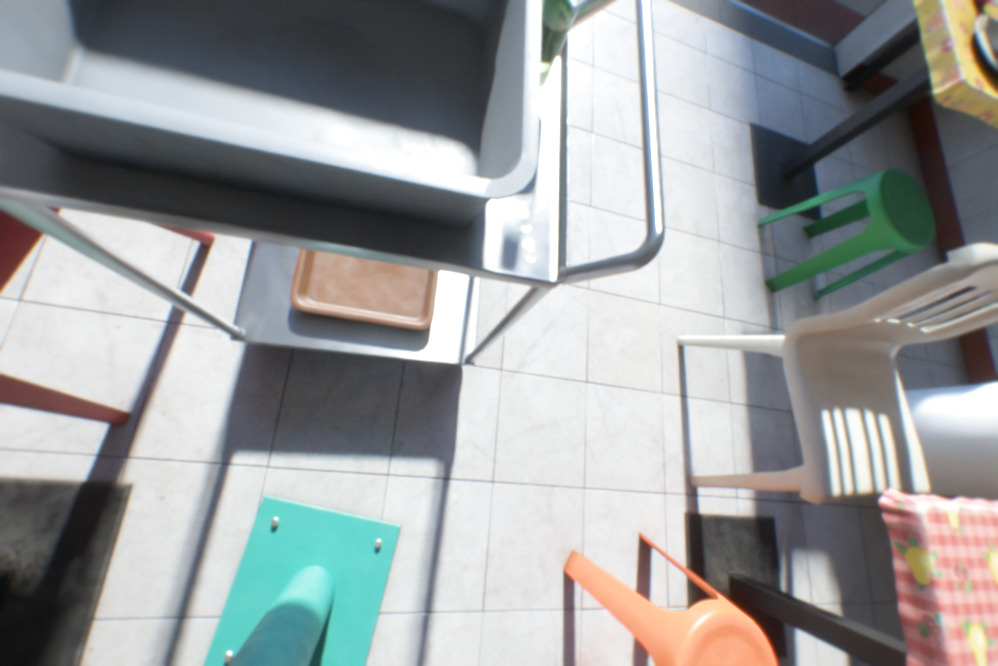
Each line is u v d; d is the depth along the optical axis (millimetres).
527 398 1273
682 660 777
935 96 1083
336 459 1075
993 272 828
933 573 623
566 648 1139
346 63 487
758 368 1584
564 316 1379
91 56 404
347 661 973
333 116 467
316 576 937
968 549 655
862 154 2132
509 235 505
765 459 1494
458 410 1200
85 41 405
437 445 1160
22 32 353
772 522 1431
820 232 1795
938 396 1316
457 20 552
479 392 1231
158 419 980
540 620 1136
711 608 832
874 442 1075
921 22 1144
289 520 1003
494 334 774
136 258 1043
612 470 1303
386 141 480
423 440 1151
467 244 485
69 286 988
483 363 1256
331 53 484
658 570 1273
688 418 1435
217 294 1080
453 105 519
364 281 1053
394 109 492
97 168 387
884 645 905
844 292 1839
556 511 1219
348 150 320
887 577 1539
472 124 521
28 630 830
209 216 407
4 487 867
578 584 1190
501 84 460
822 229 1782
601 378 1367
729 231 1708
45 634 836
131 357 992
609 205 1547
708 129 1815
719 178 1763
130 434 958
